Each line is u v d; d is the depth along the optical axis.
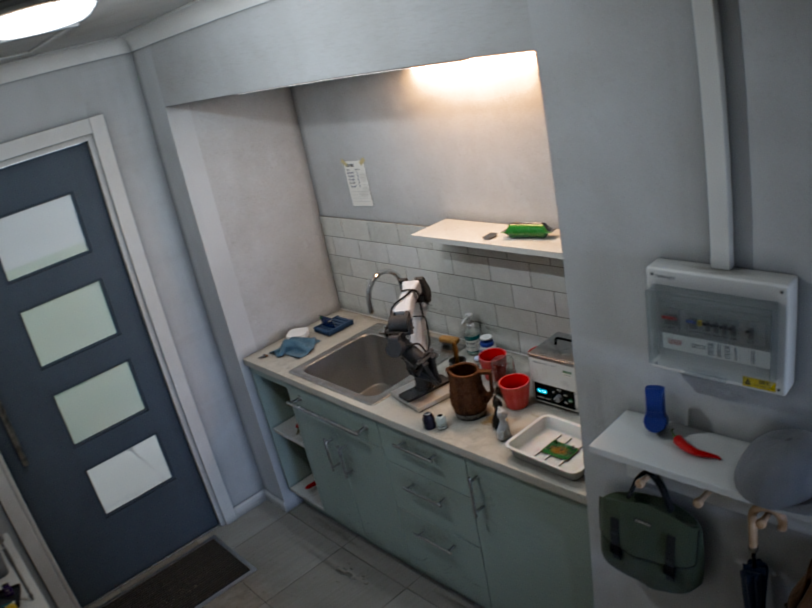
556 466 1.986
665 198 1.364
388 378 3.263
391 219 3.058
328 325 3.371
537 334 2.669
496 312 2.789
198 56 2.474
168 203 3.109
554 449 2.123
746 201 1.237
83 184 2.849
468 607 2.732
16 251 2.709
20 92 2.587
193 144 2.941
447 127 2.605
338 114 3.044
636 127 1.350
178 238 3.168
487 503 2.298
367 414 2.605
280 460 3.469
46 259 2.801
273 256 3.303
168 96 2.769
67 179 2.798
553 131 1.501
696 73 1.213
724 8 1.124
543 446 2.153
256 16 2.122
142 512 3.238
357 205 3.193
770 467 1.213
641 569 1.679
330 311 3.582
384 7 1.716
